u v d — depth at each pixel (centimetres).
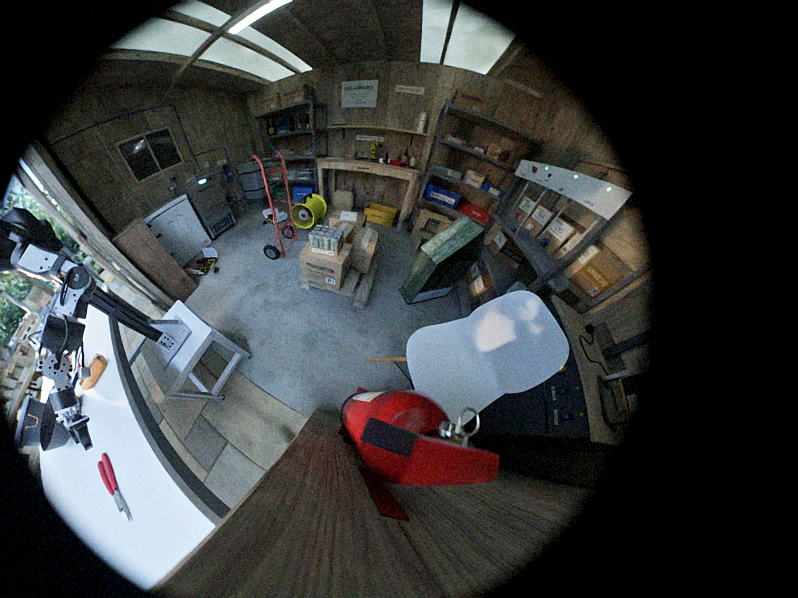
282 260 158.6
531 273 63.9
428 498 11.4
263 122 158.4
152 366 50.0
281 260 158.7
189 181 126.6
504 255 78.0
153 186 109.6
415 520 6.9
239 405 82.0
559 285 28.9
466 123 70.8
